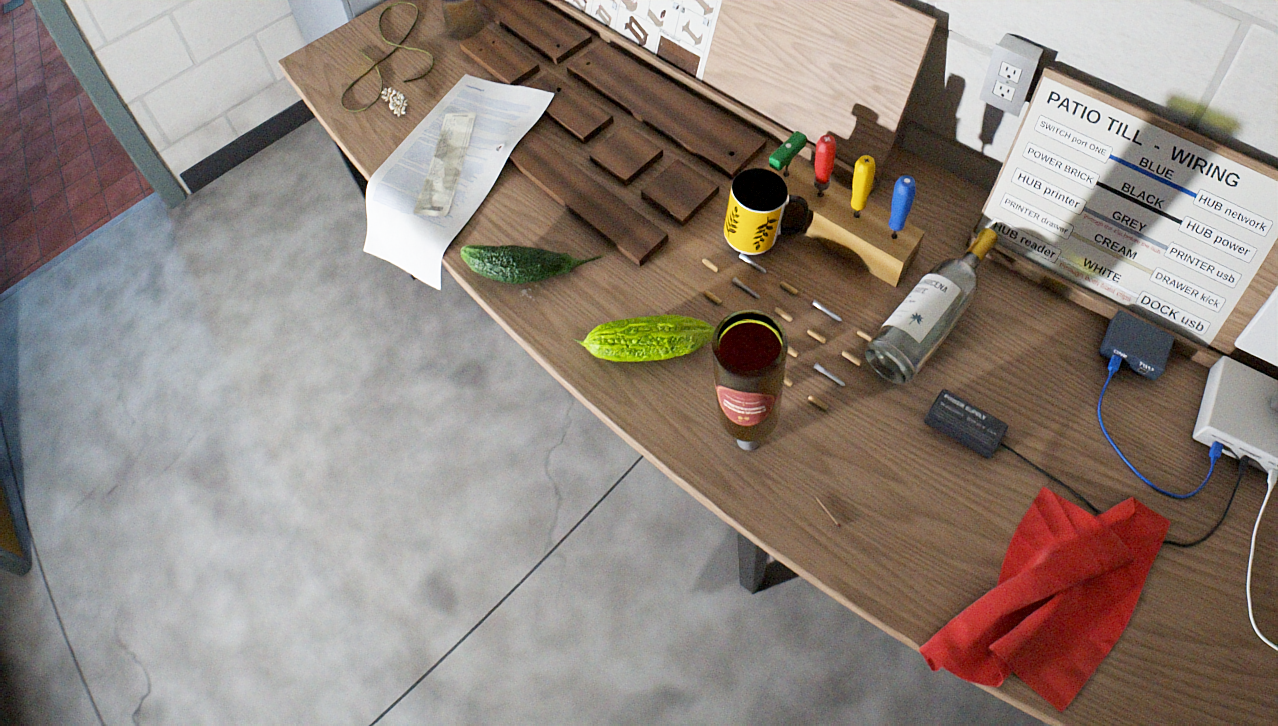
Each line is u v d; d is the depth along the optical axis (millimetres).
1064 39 973
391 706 902
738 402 635
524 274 934
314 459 1318
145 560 982
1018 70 994
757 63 1252
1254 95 821
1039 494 735
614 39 1422
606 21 1449
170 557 1011
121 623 842
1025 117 1003
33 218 1663
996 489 745
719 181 1159
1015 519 710
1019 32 1015
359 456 1353
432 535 1234
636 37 1406
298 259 1789
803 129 1216
